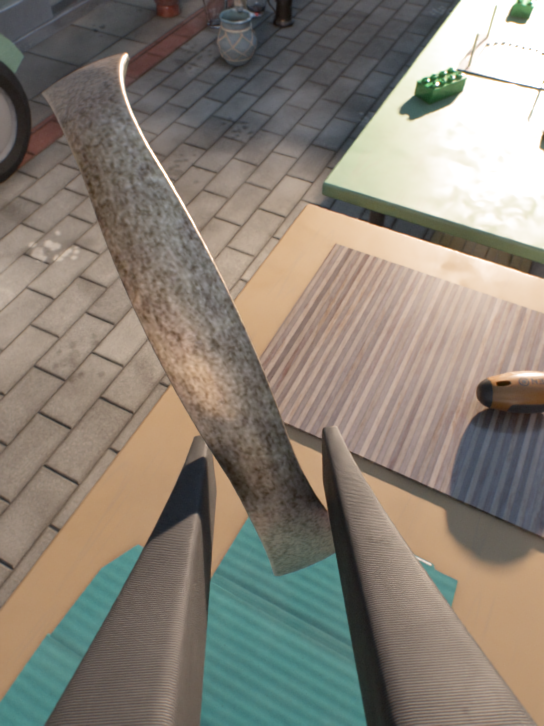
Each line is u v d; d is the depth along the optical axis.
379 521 0.100
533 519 0.402
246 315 0.522
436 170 0.659
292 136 2.025
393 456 0.432
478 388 0.448
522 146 0.689
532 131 0.709
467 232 0.602
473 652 0.076
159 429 0.449
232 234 1.705
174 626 0.083
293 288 0.543
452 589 0.373
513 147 0.688
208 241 1.685
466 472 0.424
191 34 2.517
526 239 0.586
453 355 0.491
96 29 2.546
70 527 0.401
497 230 0.595
